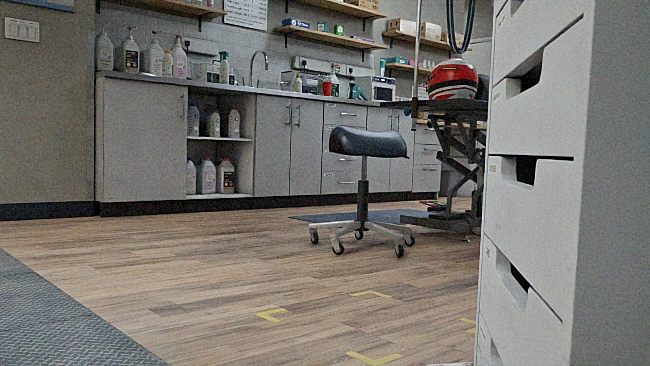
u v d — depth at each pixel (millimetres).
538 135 408
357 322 1570
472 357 1333
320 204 4685
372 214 4104
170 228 3157
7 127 3184
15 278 1880
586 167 297
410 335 1475
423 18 6143
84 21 3412
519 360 438
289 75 4673
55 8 3288
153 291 1817
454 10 6493
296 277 2084
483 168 3649
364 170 2730
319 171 4557
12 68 3177
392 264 2384
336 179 4688
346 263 2370
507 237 516
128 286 1868
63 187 3408
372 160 4956
